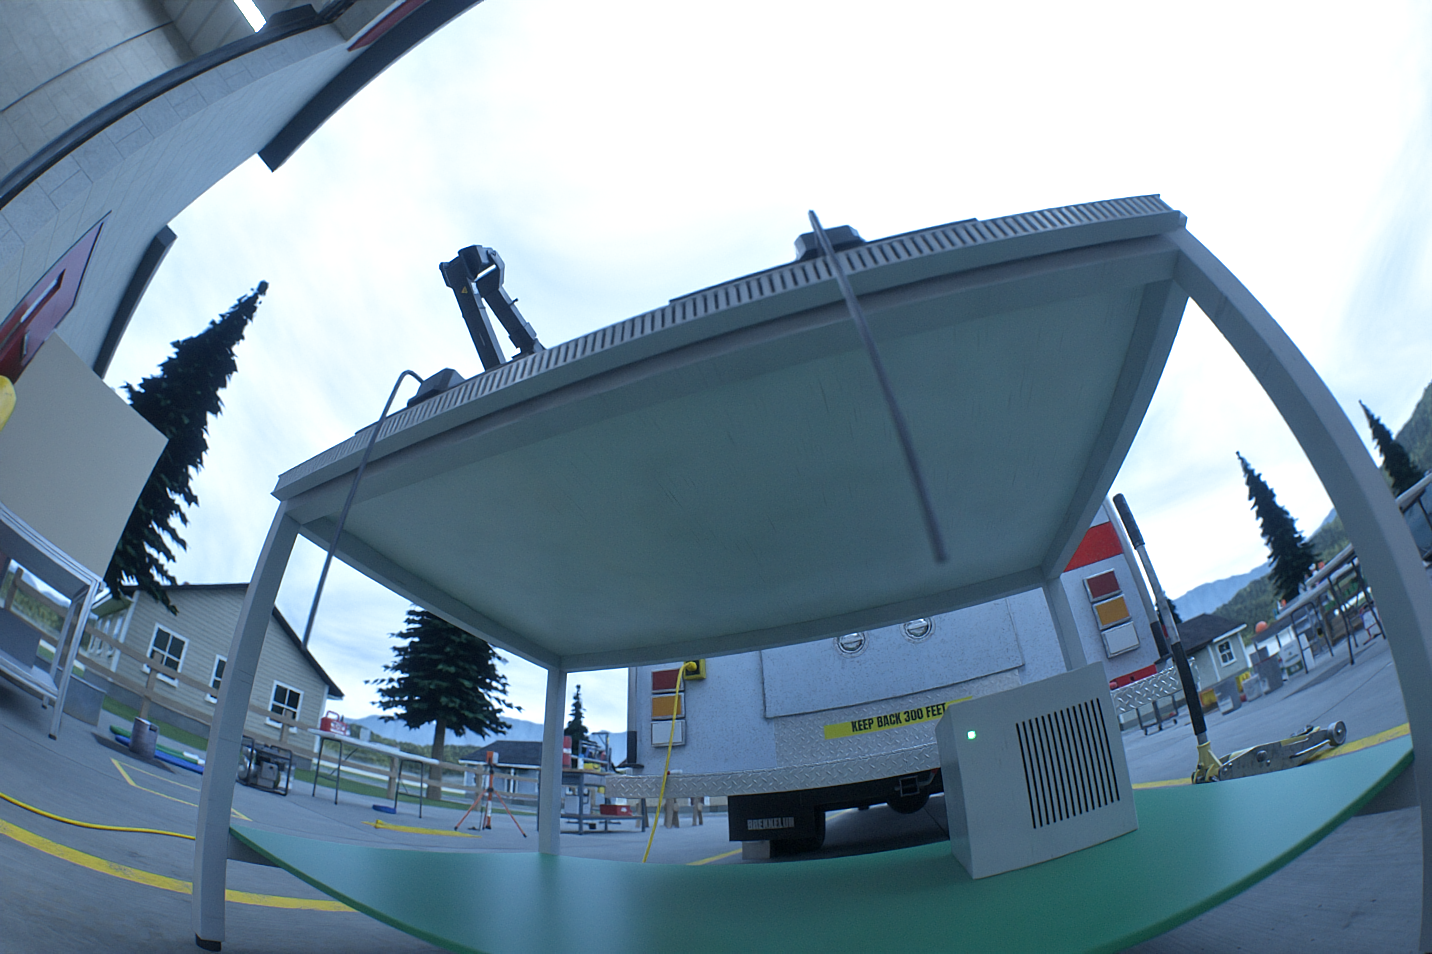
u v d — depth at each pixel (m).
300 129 3.122
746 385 0.649
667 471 0.789
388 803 6.024
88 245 1.113
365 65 2.837
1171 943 0.313
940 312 0.499
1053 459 0.796
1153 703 6.203
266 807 1.987
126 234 1.536
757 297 0.513
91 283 1.462
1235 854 0.181
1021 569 1.184
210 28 1.846
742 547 0.993
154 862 0.479
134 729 1.720
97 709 1.764
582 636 1.403
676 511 0.881
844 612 1.317
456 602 1.192
